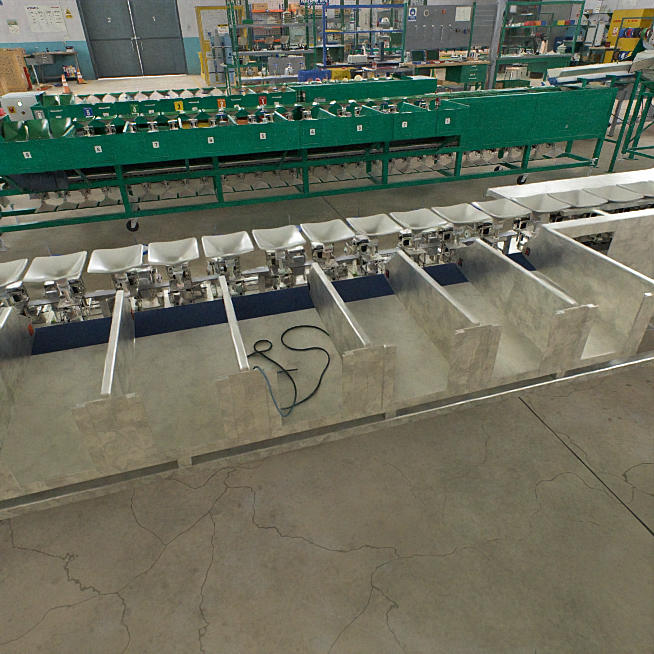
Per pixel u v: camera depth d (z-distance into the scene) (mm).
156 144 3351
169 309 1435
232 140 3486
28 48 16033
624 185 1922
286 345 1310
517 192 1900
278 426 1062
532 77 13862
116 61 17215
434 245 1802
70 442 1044
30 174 3531
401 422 1847
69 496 1563
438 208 1731
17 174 3486
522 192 1898
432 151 4443
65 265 1430
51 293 1507
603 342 1324
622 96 6570
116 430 953
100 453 959
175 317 1412
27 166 3196
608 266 1359
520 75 14073
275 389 1004
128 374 1159
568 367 1269
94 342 1328
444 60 8584
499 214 1758
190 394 1163
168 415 1108
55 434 1063
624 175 2068
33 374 1223
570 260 1494
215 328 1382
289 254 1714
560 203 1745
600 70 4651
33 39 15949
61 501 1564
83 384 1193
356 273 1832
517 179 4904
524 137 4648
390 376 1082
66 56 16436
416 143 4707
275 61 9989
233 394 991
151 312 1423
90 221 3900
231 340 1336
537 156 4989
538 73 13745
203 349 1304
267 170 4099
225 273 1584
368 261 1643
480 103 4339
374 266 1729
